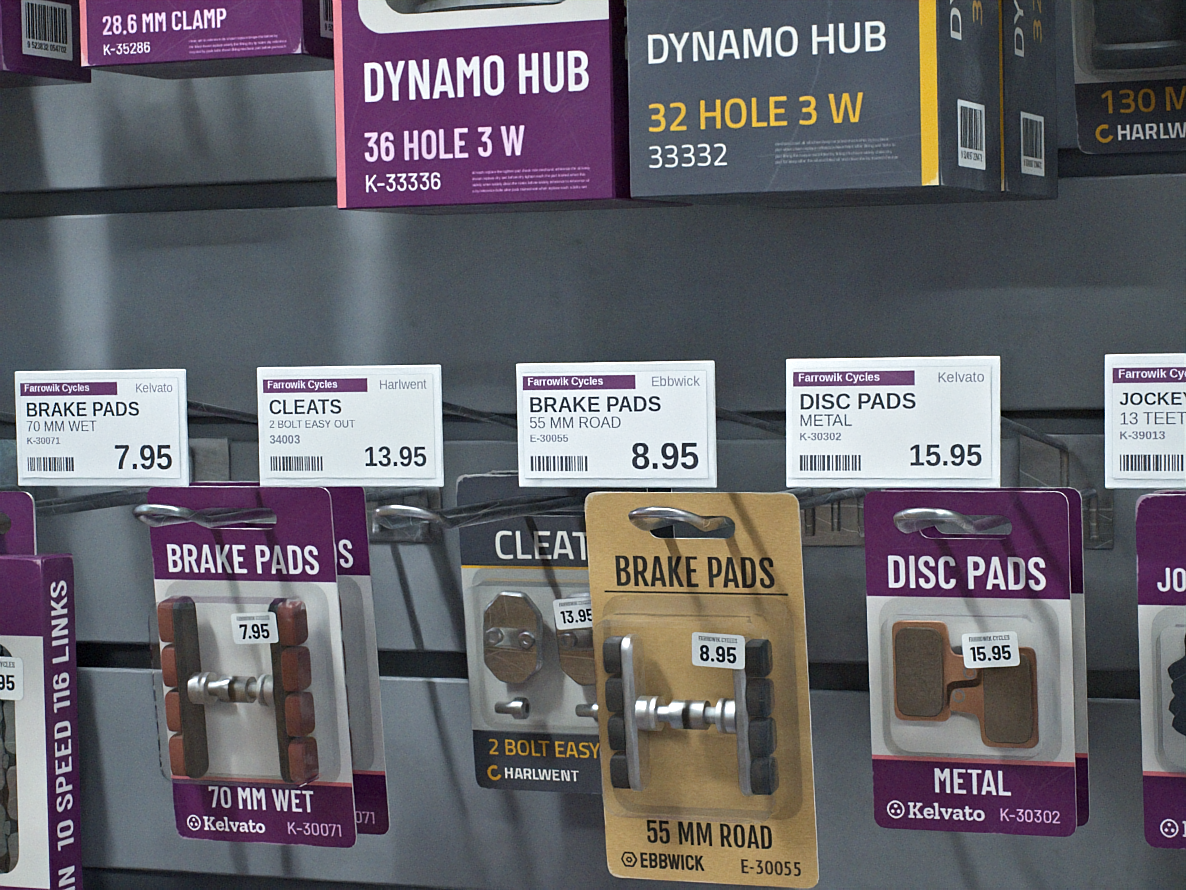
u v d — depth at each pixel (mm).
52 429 996
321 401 956
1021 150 1000
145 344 1253
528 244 1182
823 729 1143
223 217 1235
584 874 1185
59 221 1266
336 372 953
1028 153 1010
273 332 1229
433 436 941
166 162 1245
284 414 961
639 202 996
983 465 871
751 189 926
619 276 1168
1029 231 1104
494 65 982
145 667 1274
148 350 1252
